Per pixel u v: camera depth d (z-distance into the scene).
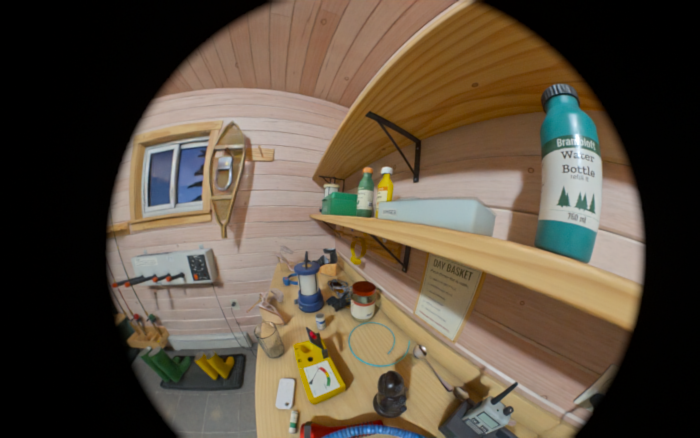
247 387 0.481
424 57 0.075
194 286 0.507
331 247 1.162
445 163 0.288
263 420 0.099
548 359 0.091
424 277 0.370
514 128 0.125
